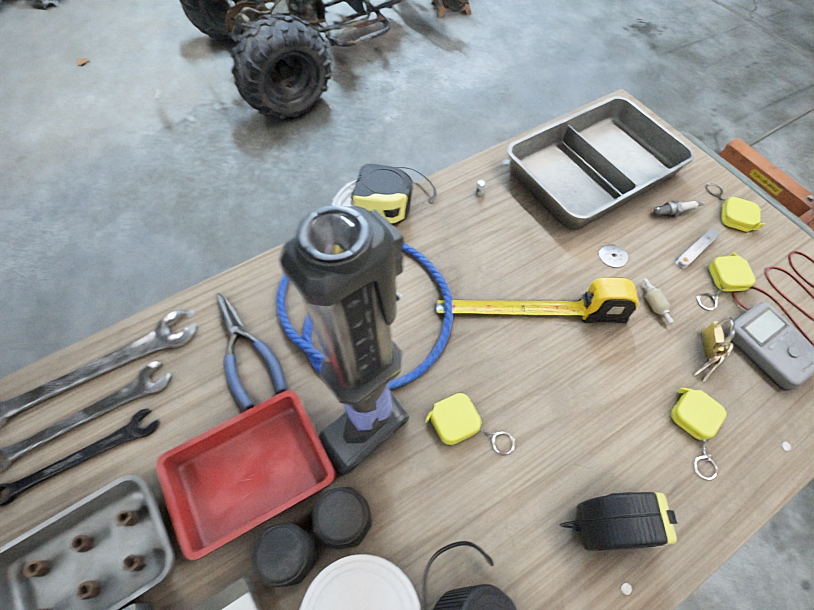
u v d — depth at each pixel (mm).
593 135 775
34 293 1550
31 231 1680
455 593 414
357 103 2027
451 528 484
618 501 427
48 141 1915
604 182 722
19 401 538
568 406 548
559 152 754
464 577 462
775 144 1927
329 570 398
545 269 643
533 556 471
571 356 580
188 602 449
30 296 1544
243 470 509
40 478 498
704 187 721
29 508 488
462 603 392
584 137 772
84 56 2209
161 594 452
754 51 2258
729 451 522
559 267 645
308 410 545
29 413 540
